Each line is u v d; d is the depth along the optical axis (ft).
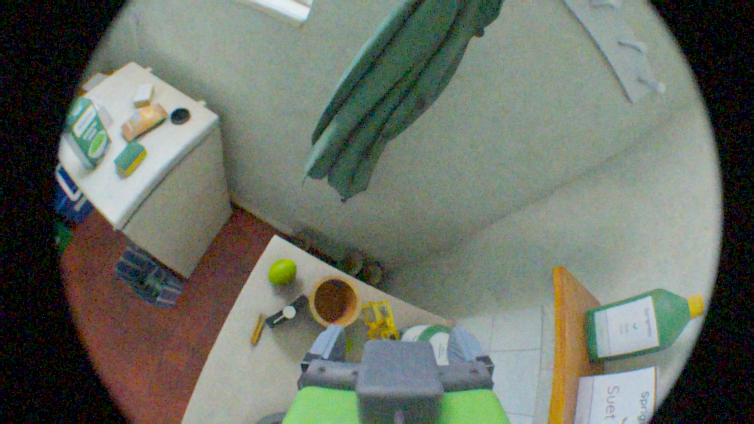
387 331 1.602
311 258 1.831
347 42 1.536
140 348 2.202
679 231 0.749
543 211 2.020
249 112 2.367
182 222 2.367
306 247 4.194
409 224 3.165
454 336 0.490
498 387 1.380
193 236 2.848
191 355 2.715
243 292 1.442
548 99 1.402
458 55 1.260
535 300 1.613
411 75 1.148
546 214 1.967
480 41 1.278
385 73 1.143
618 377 0.502
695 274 0.561
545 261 1.726
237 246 4.031
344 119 1.417
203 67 1.947
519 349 1.450
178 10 1.348
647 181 1.084
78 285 1.772
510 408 1.177
